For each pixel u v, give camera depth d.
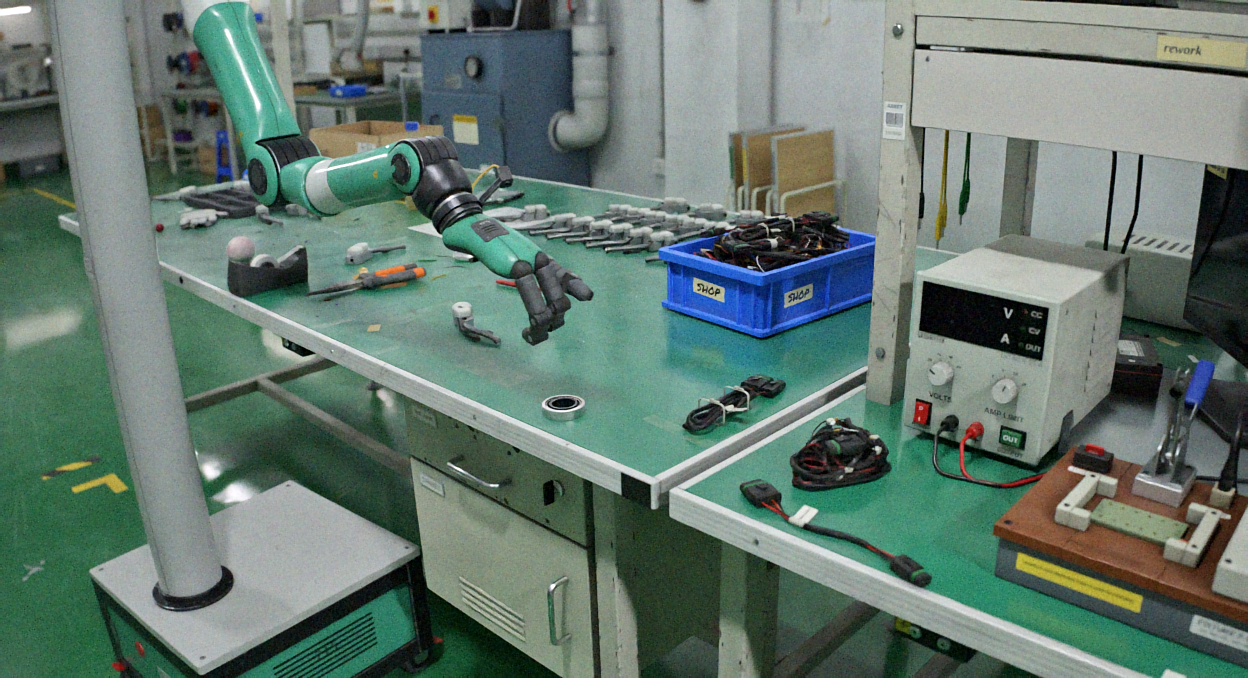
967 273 1.075
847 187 4.285
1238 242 1.184
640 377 1.338
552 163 5.225
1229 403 1.175
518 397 1.278
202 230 2.315
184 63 8.539
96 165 1.366
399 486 2.720
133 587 1.696
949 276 1.057
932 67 1.060
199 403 2.918
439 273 1.865
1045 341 0.989
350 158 1.282
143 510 1.585
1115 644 0.750
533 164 5.128
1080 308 1.032
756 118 4.457
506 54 4.818
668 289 1.600
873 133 4.186
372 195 1.257
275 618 1.620
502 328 1.545
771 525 0.958
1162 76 0.886
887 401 1.229
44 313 4.392
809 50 4.291
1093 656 0.737
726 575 1.086
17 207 7.246
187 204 2.650
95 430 3.087
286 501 2.021
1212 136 0.867
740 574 1.070
